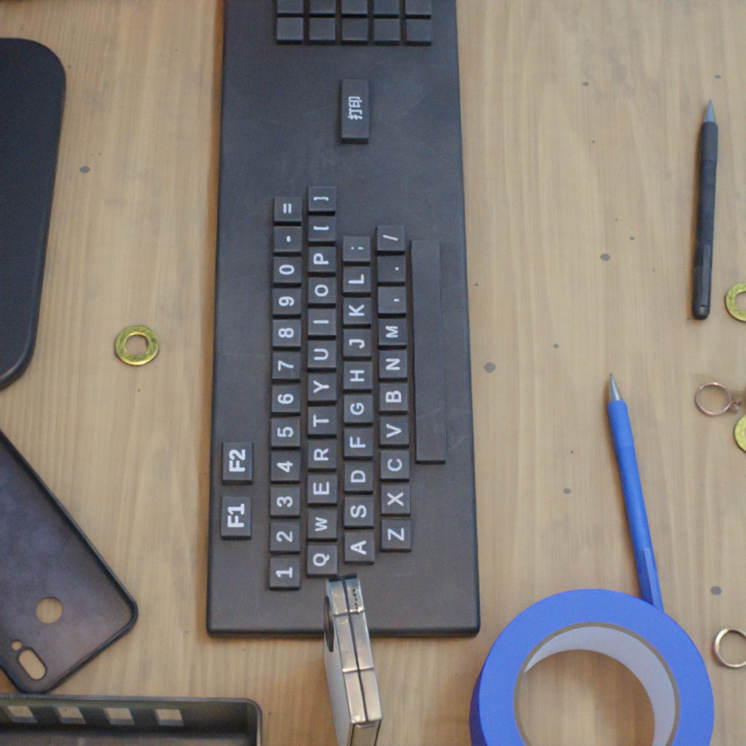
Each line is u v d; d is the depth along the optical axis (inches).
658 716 31.79
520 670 30.49
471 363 34.97
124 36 37.83
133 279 35.39
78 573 32.70
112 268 35.47
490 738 29.97
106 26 37.92
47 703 29.48
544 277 35.85
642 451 34.35
